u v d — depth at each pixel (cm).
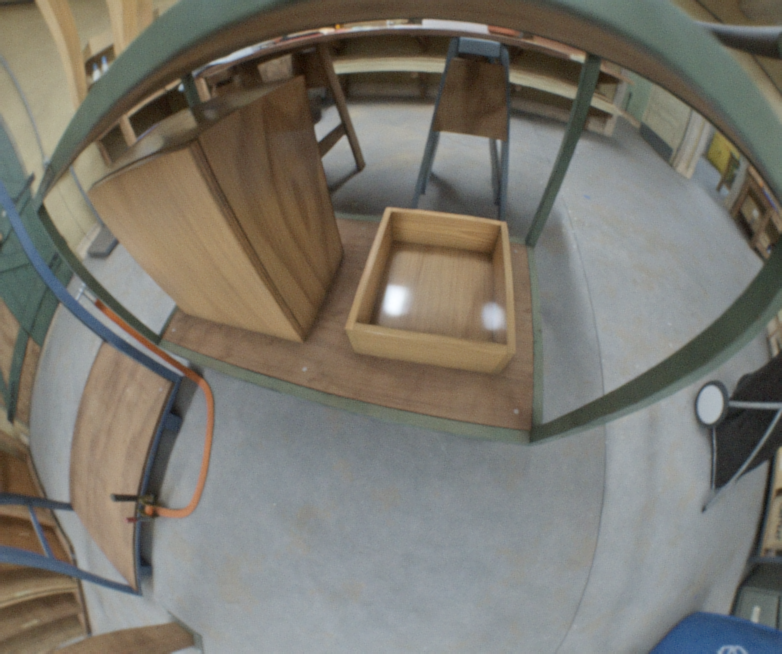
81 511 31.8
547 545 50.7
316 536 54.5
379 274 62.5
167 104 146.3
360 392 52.4
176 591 36.5
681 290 91.9
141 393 61.8
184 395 73.1
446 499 59.5
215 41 8.2
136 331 51.7
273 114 30.5
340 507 58.7
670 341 78.6
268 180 34.6
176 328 60.8
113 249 120.8
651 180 151.1
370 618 42.6
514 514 56.2
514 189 125.0
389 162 139.1
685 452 56.0
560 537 51.3
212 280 42.6
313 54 85.0
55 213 75.1
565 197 123.6
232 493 58.8
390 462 64.8
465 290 63.7
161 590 34.0
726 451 42.3
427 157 70.0
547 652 28.6
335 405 51.1
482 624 40.0
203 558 46.8
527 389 51.6
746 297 8.3
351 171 135.1
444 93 52.7
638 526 47.6
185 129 24.1
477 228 63.8
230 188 27.8
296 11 7.7
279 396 73.9
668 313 85.4
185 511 53.5
